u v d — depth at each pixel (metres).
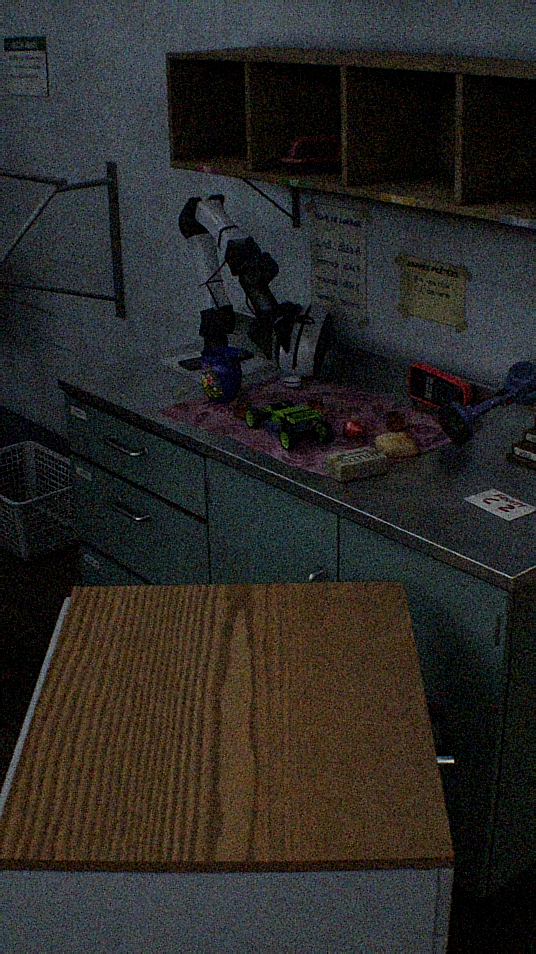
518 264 2.596
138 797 1.619
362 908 1.522
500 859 2.329
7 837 1.540
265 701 1.832
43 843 1.529
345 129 2.479
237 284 3.412
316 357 2.973
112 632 2.040
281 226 3.190
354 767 1.669
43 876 1.511
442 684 2.253
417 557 2.212
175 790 1.632
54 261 4.205
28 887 1.520
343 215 2.989
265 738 1.742
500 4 2.416
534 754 2.281
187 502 2.786
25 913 1.540
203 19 3.195
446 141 2.641
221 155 3.053
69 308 4.210
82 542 3.286
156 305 3.768
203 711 1.812
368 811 1.576
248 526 2.617
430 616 2.228
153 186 3.603
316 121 2.837
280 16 2.955
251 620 2.066
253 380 3.036
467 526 2.212
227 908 1.526
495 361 2.731
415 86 2.567
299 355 2.966
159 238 3.654
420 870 1.495
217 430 2.707
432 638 2.240
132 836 1.541
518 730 2.211
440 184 2.546
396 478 2.430
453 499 2.326
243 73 3.038
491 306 2.693
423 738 1.727
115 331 4.006
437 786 1.620
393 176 2.605
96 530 3.184
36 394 4.593
